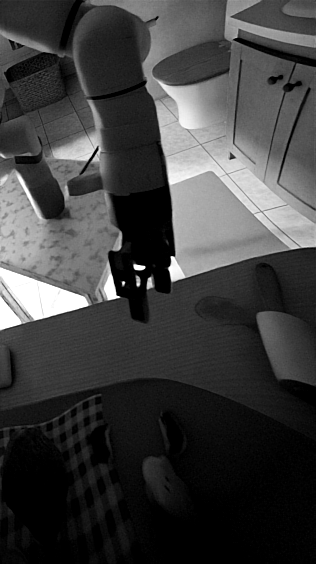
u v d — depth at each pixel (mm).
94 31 333
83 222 942
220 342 595
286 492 439
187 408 489
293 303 601
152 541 442
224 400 483
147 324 667
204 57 1969
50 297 1806
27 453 473
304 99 1256
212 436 467
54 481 448
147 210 373
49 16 375
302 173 1391
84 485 479
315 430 517
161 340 636
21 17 393
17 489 458
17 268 934
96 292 796
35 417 558
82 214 963
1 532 490
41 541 448
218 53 1942
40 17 380
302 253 648
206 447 463
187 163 2051
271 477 444
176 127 2300
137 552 441
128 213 382
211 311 634
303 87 1238
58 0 375
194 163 2029
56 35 390
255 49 1374
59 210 988
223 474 450
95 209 957
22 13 391
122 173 373
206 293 660
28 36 403
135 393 524
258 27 1306
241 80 1530
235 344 586
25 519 446
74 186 415
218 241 1637
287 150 1413
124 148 367
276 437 457
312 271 625
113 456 485
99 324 707
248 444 457
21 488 456
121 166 372
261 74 1398
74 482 485
